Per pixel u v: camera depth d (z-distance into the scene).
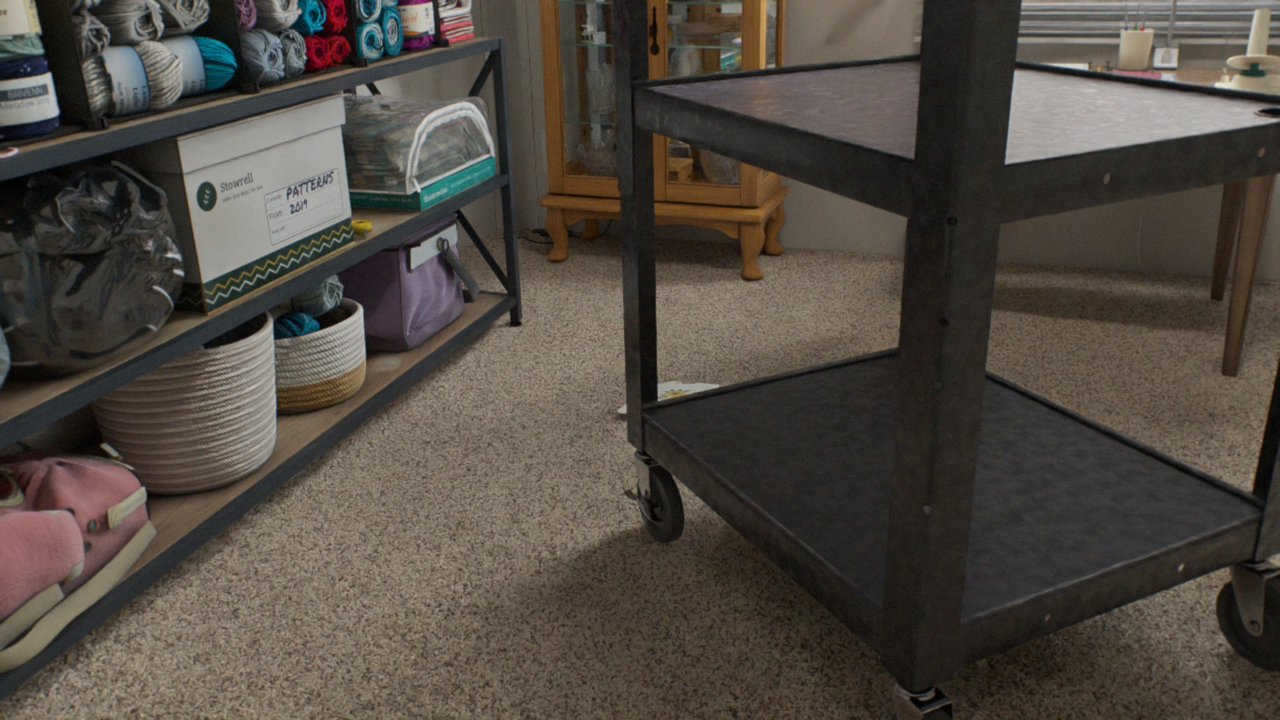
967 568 1.245
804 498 1.401
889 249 3.030
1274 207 2.695
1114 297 2.659
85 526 1.417
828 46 2.888
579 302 2.722
